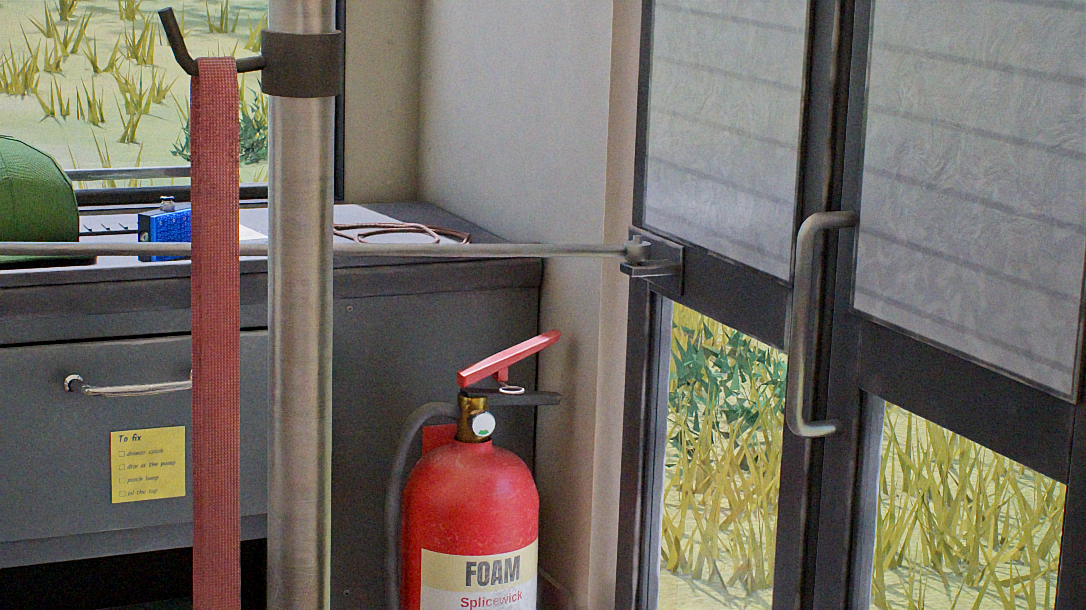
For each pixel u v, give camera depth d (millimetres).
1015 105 1386
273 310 941
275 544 967
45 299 1905
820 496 1692
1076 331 1340
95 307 1928
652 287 1939
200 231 936
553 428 2137
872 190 1560
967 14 1431
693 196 1837
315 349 943
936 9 1466
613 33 1939
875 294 1565
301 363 942
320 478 960
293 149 918
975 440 1464
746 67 1731
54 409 1934
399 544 2139
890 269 1543
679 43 1844
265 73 915
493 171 2249
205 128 901
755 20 1712
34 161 2023
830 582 1666
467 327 2114
